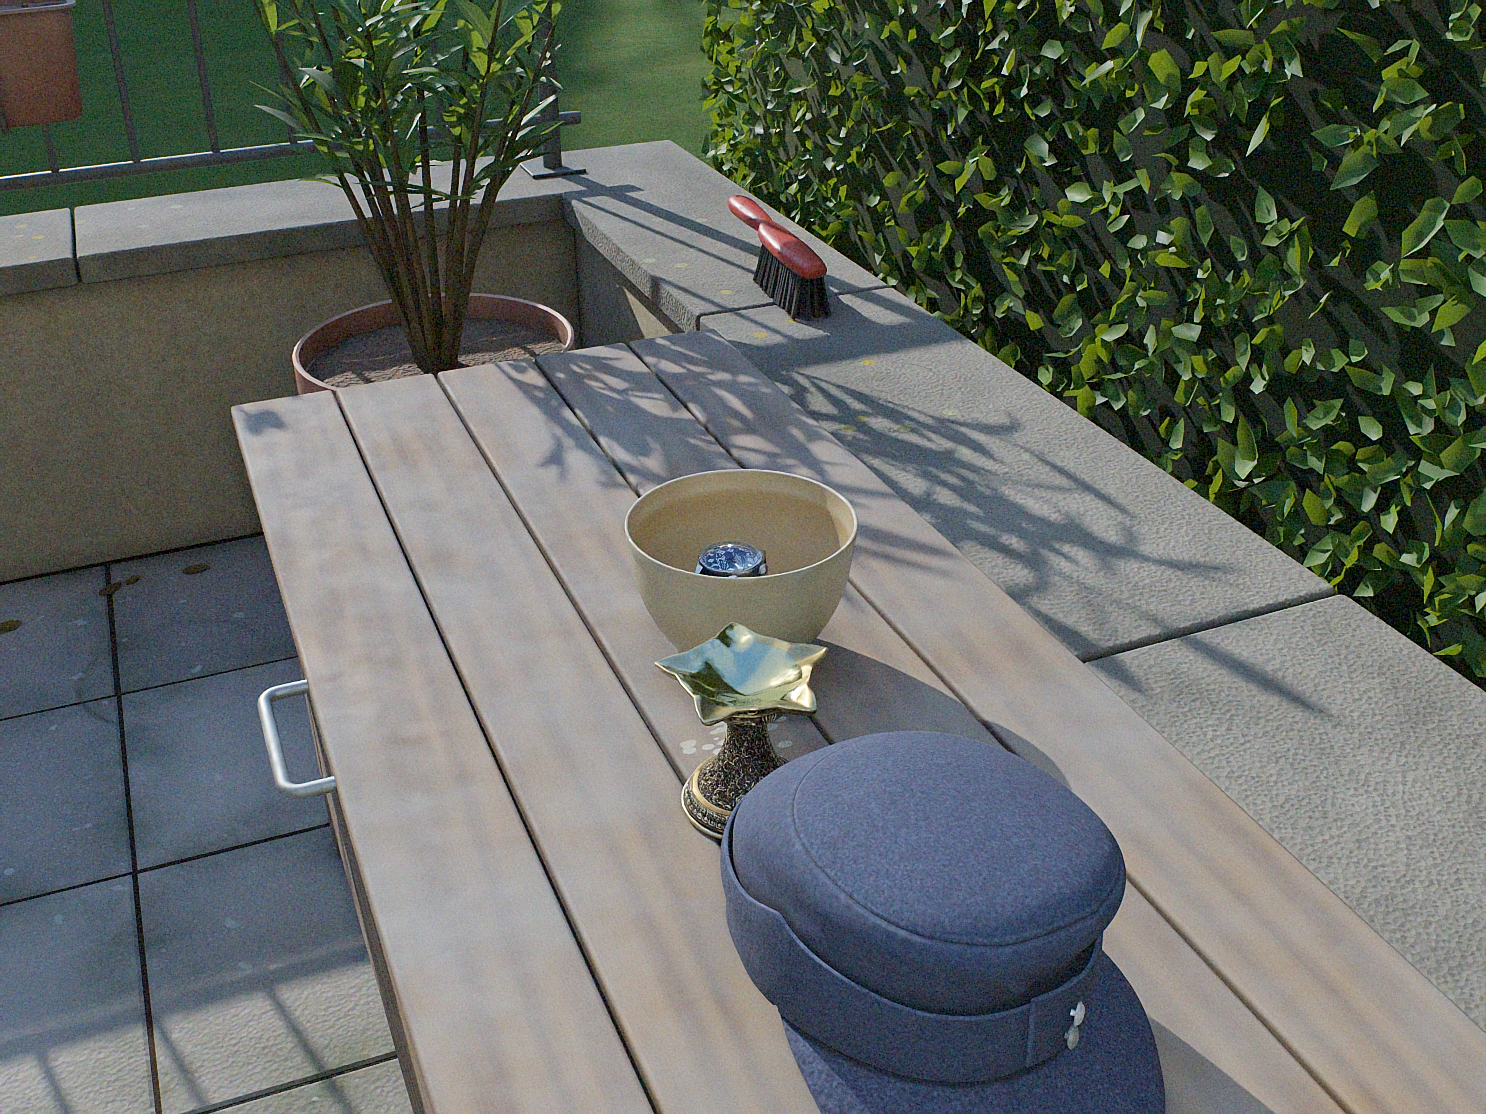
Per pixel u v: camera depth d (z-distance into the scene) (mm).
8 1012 1499
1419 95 1199
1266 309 1407
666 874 870
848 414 1565
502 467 1335
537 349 2066
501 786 941
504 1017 774
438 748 976
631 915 840
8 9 1942
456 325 1977
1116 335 1648
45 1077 1427
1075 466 1456
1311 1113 714
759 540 1109
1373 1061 741
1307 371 1409
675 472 1324
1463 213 1227
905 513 1254
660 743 990
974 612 1117
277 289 2211
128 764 1863
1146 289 1612
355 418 1430
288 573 1175
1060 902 643
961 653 1069
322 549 1208
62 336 2120
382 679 1046
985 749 750
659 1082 737
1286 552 1523
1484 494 1196
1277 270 1390
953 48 1927
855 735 986
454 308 1979
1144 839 892
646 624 1106
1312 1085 729
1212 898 847
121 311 2137
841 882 674
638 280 2016
